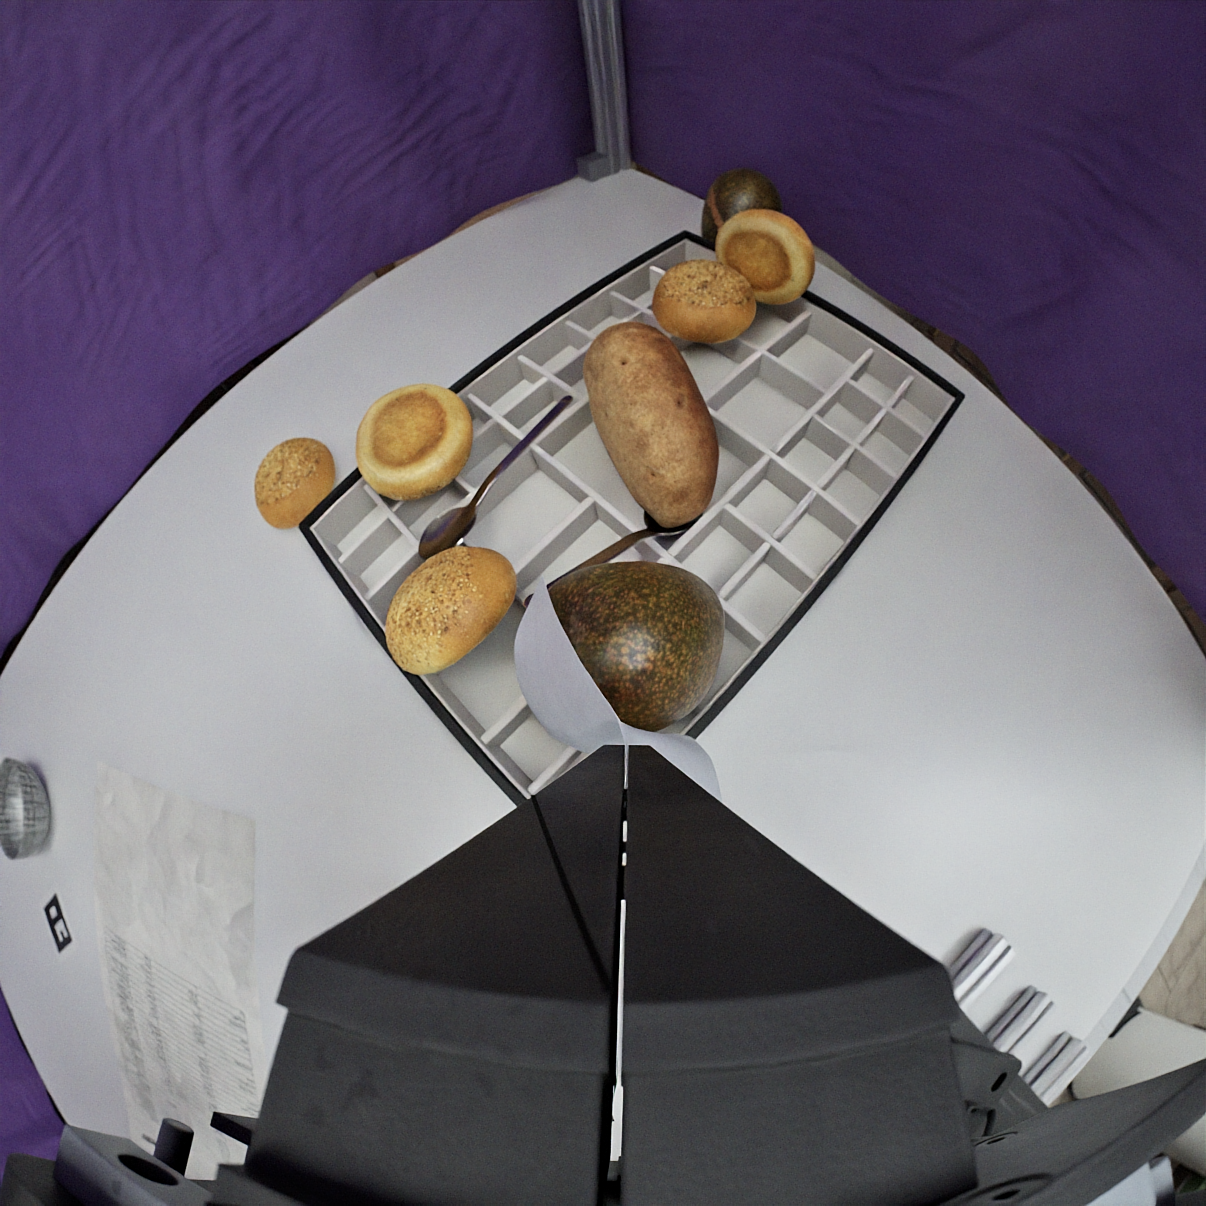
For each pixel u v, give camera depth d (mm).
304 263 362
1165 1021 427
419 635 212
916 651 266
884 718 256
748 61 259
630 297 354
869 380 319
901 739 251
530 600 204
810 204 356
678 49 283
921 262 307
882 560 286
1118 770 222
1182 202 100
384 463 253
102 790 270
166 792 268
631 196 437
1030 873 213
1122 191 133
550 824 63
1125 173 124
